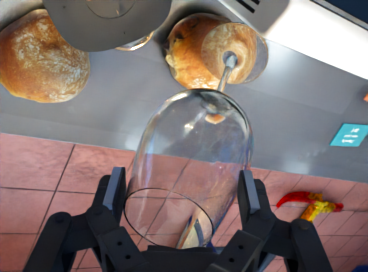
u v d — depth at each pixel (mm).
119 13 290
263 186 228
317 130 714
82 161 1721
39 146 1586
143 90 515
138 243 2274
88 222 196
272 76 585
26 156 1594
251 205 208
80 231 195
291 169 764
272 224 194
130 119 538
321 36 296
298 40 294
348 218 3122
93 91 488
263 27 286
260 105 616
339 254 3543
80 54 398
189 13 468
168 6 307
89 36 295
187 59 450
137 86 507
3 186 1648
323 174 820
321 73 621
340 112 705
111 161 1785
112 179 225
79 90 424
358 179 891
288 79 602
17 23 390
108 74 480
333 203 2770
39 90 398
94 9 282
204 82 474
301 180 2495
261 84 587
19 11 397
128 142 563
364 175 889
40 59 375
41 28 376
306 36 292
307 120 684
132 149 575
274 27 278
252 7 299
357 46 316
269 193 2453
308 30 288
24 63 376
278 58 567
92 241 201
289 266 196
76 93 424
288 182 2453
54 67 383
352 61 330
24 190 1704
